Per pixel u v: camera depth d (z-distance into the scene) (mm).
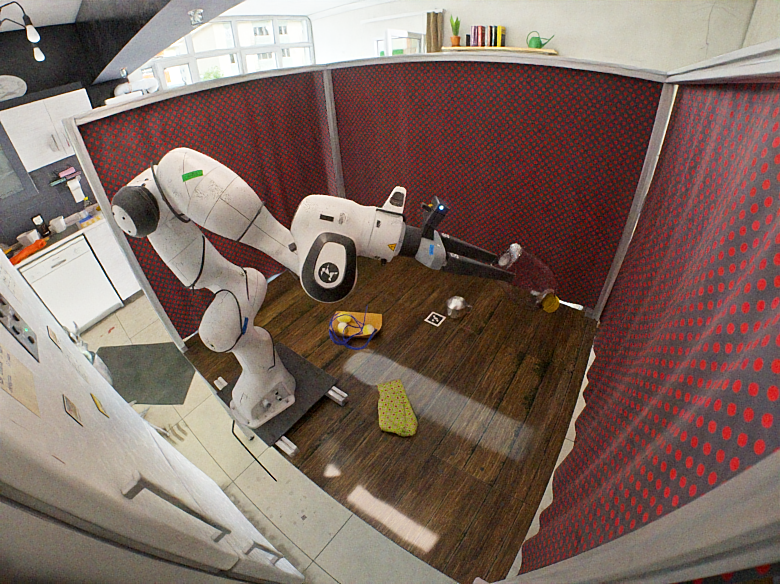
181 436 1607
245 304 714
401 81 1138
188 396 1840
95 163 716
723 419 174
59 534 262
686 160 486
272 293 1399
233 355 1112
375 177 1495
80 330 2315
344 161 1567
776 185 187
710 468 171
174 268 614
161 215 503
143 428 841
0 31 1333
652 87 680
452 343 1122
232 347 668
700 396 234
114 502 331
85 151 652
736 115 284
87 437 396
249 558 671
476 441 826
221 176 461
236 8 2742
